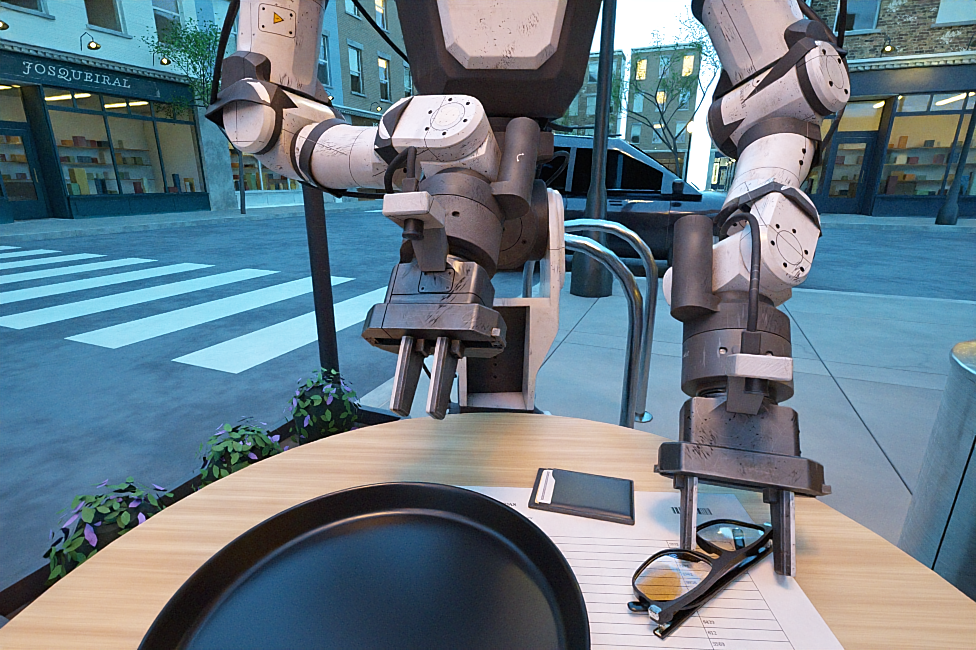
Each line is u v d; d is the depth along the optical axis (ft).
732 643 1.059
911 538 2.675
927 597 1.179
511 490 1.579
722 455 1.261
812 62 1.667
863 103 49.536
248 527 1.414
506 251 2.010
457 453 1.796
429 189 1.396
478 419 2.051
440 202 1.355
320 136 1.739
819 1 43.940
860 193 48.848
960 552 2.332
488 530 1.386
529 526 1.303
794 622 1.109
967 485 2.302
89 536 2.339
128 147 54.696
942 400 2.593
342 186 1.829
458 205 1.348
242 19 1.793
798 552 1.321
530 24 1.673
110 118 53.586
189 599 1.107
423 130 1.450
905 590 1.199
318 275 4.639
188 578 1.129
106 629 1.093
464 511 1.435
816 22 1.798
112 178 53.562
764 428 1.272
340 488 1.592
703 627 1.097
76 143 50.394
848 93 1.757
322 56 69.153
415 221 1.183
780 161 1.658
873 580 1.229
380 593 1.183
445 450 1.816
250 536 1.279
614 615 1.127
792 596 1.178
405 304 1.298
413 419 2.051
